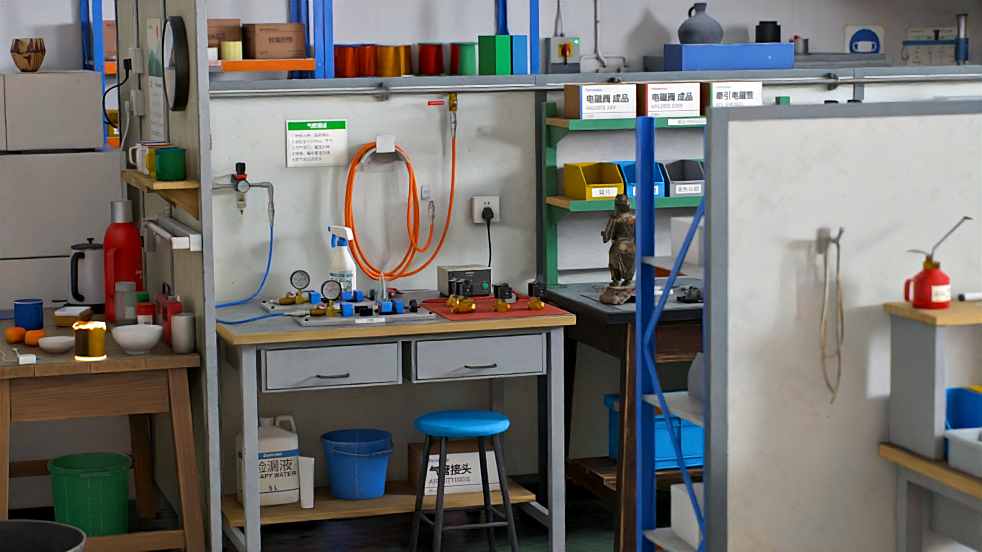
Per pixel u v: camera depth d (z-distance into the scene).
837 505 4.365
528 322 6.086
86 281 6.686
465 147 6.732
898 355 4.281
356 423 6.729
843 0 10.276
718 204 4.200
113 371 5.775
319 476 6.712
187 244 5.751
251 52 9.096
